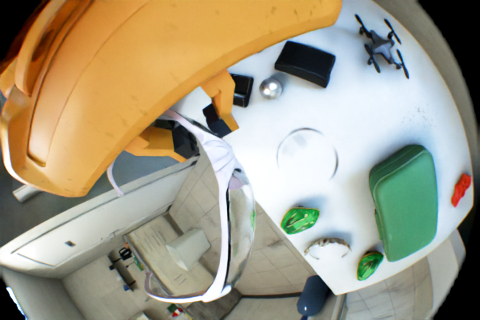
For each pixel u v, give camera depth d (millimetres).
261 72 283
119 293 1543
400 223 138
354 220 255
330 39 177
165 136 95
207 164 1553
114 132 55
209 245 2031
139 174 1086
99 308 1139
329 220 293
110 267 1650
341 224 277
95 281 1413
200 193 1777
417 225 111
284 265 1380
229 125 92
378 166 188
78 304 919
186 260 1696
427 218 95
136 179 1048
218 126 90
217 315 1678
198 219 2001
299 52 210
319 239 318
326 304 911
